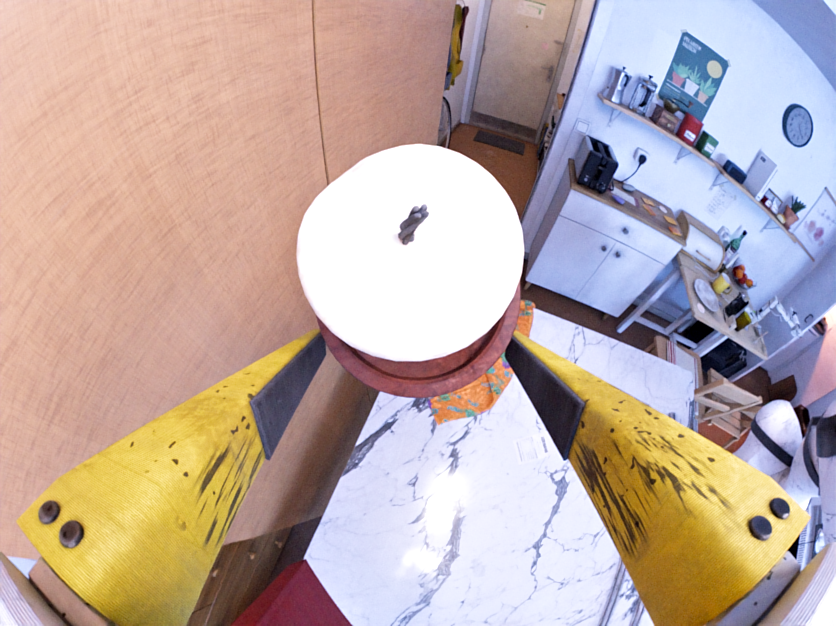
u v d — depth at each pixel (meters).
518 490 0.531
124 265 0.129
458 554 0.453
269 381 0.065
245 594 0.629
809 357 1.106
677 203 1.249
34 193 0.050
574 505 0.509
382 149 0.450
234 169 0.197
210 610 0.413
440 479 0.540
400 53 0.348
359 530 0.468
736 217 1.059
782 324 1.044
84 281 0.100
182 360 0.205
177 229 0.165
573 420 0.058
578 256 1.493
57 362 0.085
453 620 0.366
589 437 0.052
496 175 2.720
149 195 0.131
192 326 0.210
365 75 0.303
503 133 3.402
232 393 0.054
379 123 0.400
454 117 3.129
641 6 0.575
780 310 0.767
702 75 0.659
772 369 1.596
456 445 0.582
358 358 0.098
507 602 0.388
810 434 0.136
